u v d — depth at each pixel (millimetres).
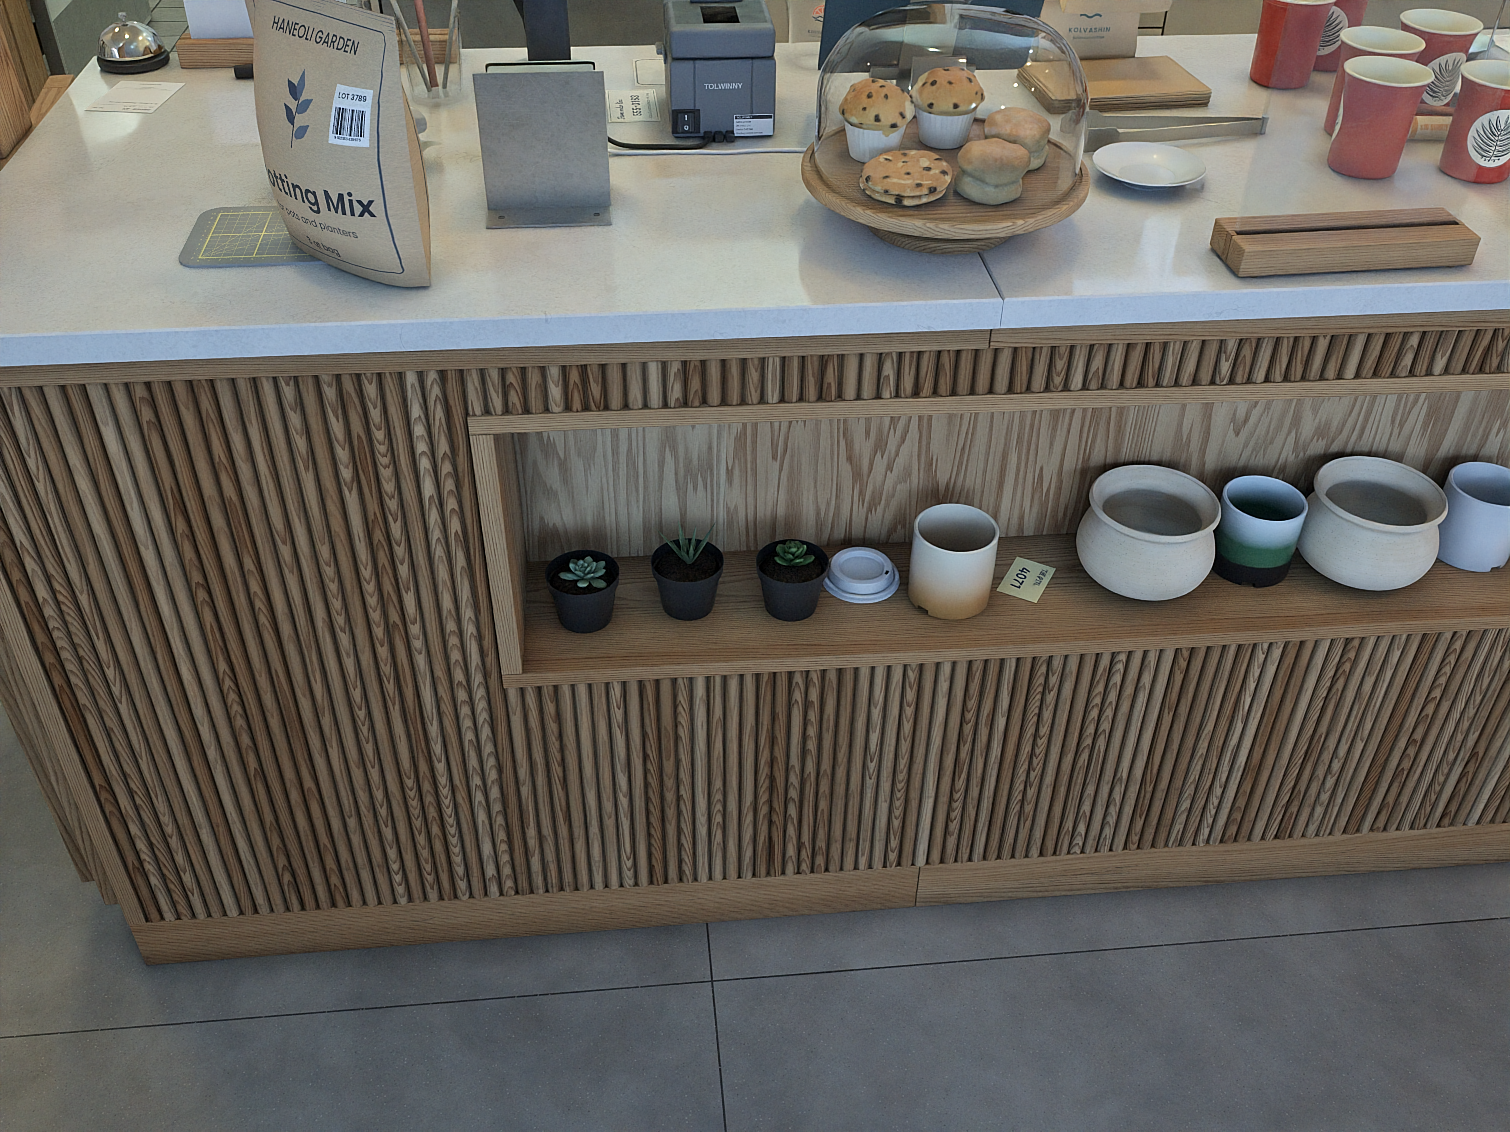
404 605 1473
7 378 1260
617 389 1336
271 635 1478
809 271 1323
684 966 1798
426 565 1443
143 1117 1624
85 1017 1727
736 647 1584
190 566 1411
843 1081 1673
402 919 1784
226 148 1539
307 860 1700
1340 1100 1663
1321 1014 1756
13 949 1804
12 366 1253
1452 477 1702
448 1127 1620
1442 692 1731
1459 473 1730
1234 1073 1689
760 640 1594
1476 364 1422
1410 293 1326
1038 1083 1675
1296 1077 1686
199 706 1528
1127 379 1391
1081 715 1681
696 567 1601
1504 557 1707
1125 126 1607
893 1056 1701
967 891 1869
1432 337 1396
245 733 1560
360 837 1684
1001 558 1721
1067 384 1391
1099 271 1332
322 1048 1698
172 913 1733
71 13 4064
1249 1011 1758
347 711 1557
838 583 1658
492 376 1313
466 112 1635
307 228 1277
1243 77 1769
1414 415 1706
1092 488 1651
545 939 1828
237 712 1539
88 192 1442
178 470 1341
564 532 1682
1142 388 1396
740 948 1822
